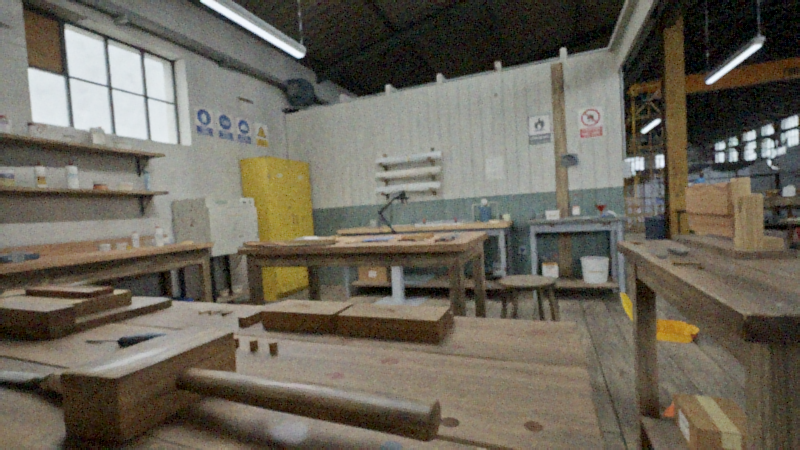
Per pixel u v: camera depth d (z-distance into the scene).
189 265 3.429
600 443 0.270
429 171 4.745
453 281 1.984
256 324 0.636
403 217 5.101
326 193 5.558
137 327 0.665
